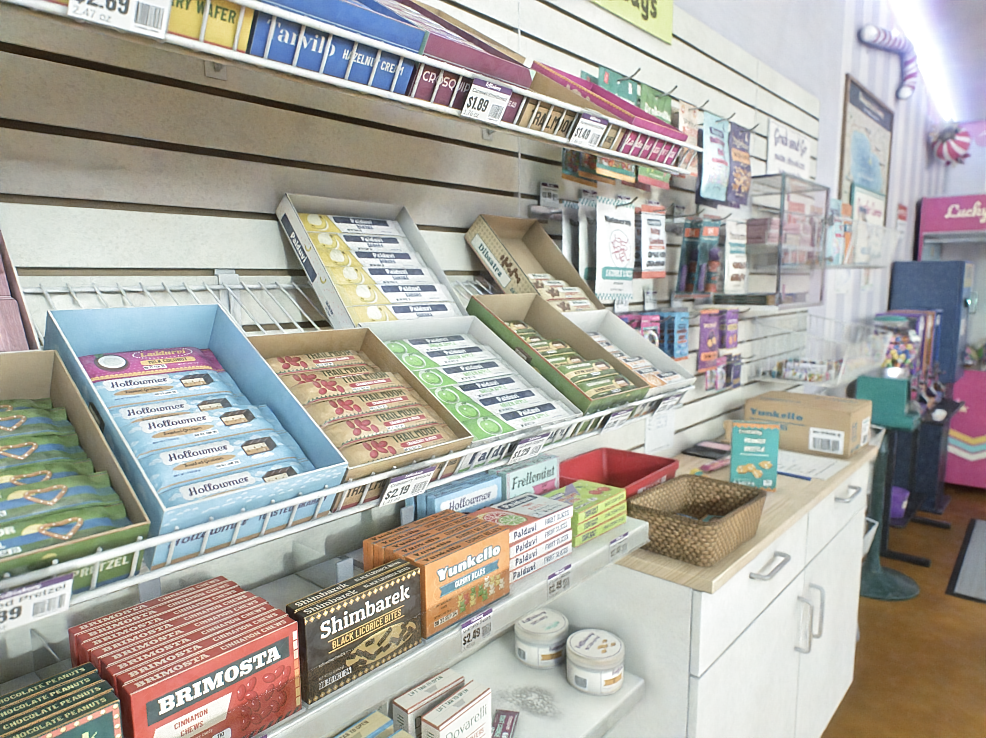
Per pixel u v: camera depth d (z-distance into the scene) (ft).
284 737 2.129
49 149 2.355
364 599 2.360
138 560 1.564
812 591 5.546
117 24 1.420
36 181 2.335
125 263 2.574
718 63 6.420
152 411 1.944
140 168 2.585
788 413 6.465
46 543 1.384
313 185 3.163
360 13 1.805
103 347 2.099
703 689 3.921
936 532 11.931
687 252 5.383
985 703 7.154
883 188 11.839
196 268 2.794
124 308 2.064
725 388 6.807
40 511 1.446
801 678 5.524
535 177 4.410
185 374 2.135
